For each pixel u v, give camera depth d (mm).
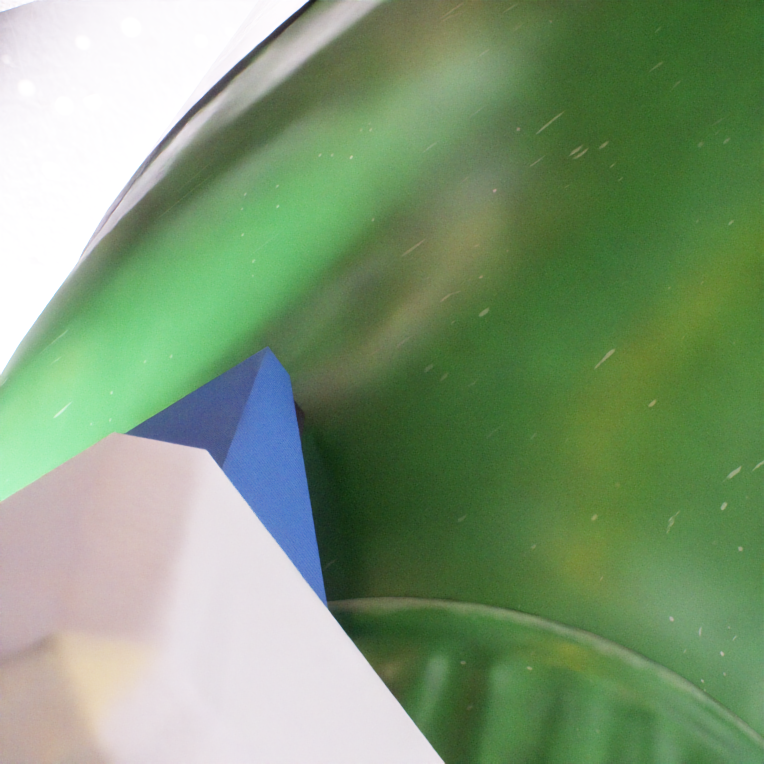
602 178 96
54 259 253
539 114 99
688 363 90
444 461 89
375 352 94
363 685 52
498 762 72
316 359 96
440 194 100
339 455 91
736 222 93
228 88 135
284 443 82
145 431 90
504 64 102
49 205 250
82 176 247
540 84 100
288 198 107
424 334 93
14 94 244
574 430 89
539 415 90
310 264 104
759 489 90
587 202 95
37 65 242
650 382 90
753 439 90
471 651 77
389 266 100
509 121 100
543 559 86
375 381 92
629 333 91
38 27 240
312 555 74
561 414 90
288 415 86
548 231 95
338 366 94
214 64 157
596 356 90
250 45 141
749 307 92
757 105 95
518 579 86
